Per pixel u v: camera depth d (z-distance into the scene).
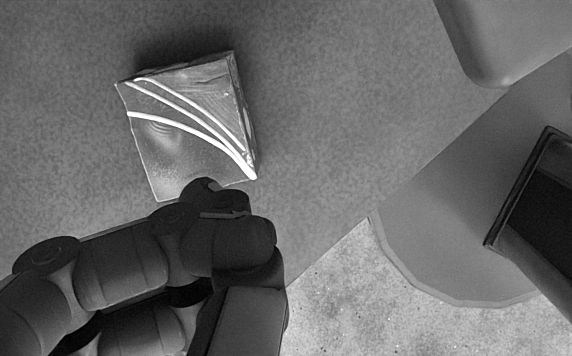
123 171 0.240
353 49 0.223
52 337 0.095
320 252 0.248
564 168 0.805
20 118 0.235
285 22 0.221
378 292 1.244
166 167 0.216
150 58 0.226
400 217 0.935
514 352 1.277
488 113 0.882
